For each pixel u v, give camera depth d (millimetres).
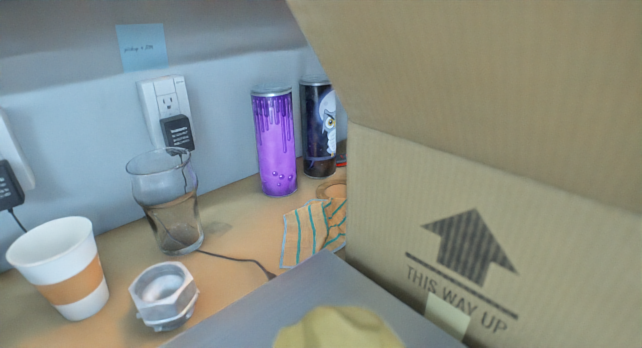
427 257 317
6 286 404
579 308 213
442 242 296
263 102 521
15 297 387
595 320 207
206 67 579
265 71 668
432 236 304
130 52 484
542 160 193
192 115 593
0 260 448
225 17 570
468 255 277
